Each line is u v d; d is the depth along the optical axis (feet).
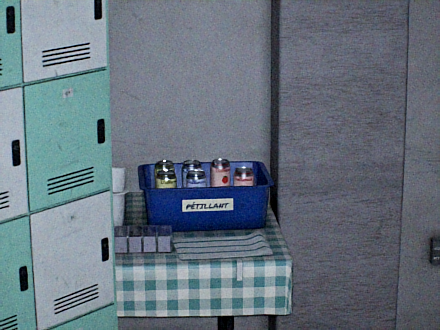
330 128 12.239
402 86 12.176
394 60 12.090
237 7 12.522
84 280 8.673
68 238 8.459
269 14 12.572
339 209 12.500
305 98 12.126
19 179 7.964
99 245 8.743
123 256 10.646
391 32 12.004
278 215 12.477
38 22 7.847
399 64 12.107
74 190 8.425
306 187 12.399
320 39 11.963
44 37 7.919
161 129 12.830
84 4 8.171
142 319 13.441
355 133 12.277
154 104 12.745
